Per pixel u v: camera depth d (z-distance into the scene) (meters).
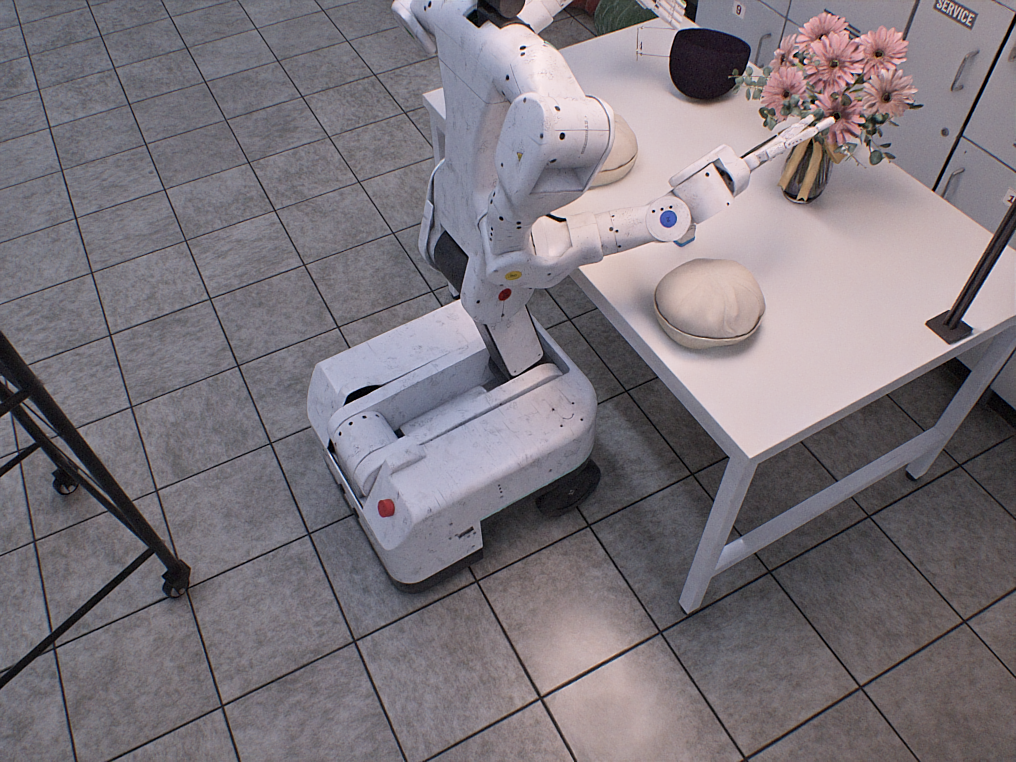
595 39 2.180
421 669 1.863
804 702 1.794
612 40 2.174
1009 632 1.876
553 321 2.516
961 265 1.616
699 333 1.445
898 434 2.224
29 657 1.681
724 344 1.493
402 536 1.717
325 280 2.655
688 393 1.447
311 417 1.992
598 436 2.248
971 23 1.838
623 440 2.237
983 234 1.671
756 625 1.905
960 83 1.923
